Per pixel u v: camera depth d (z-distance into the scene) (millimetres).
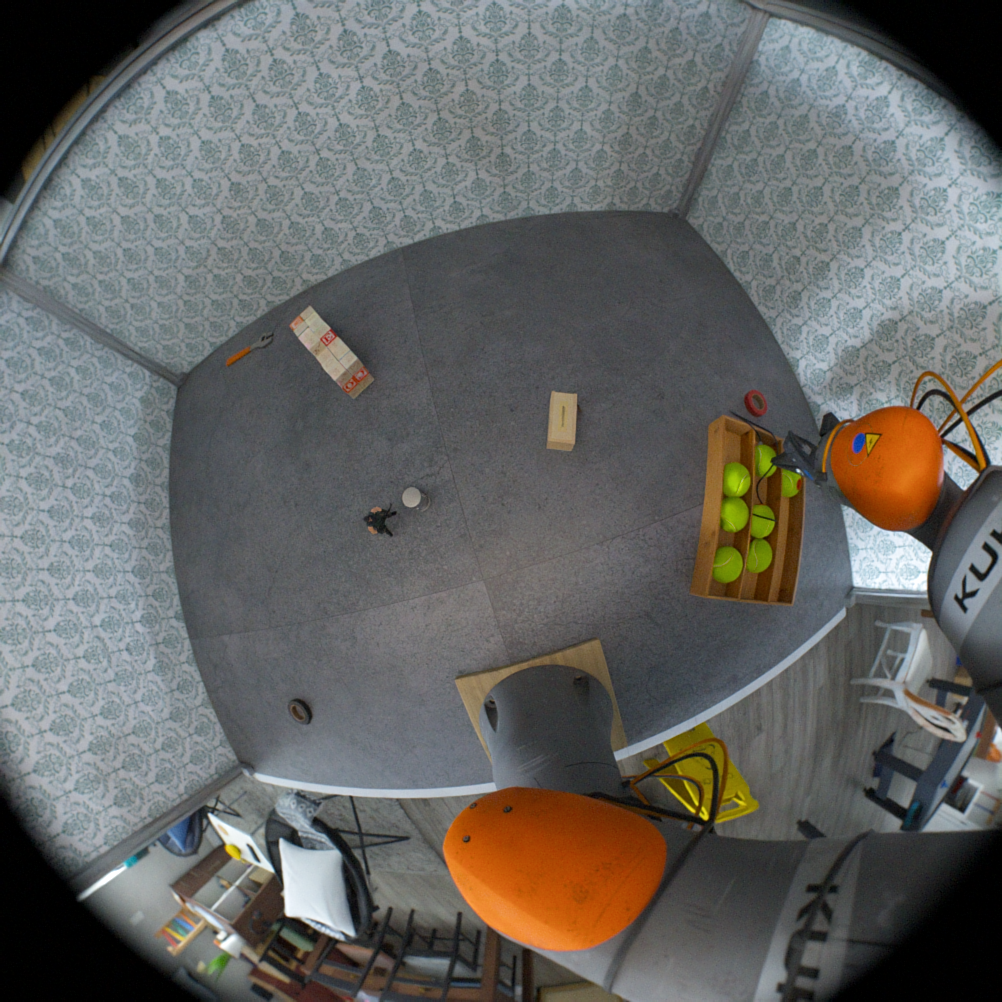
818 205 273
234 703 512
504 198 618
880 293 255
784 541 549
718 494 521
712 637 534
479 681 517
